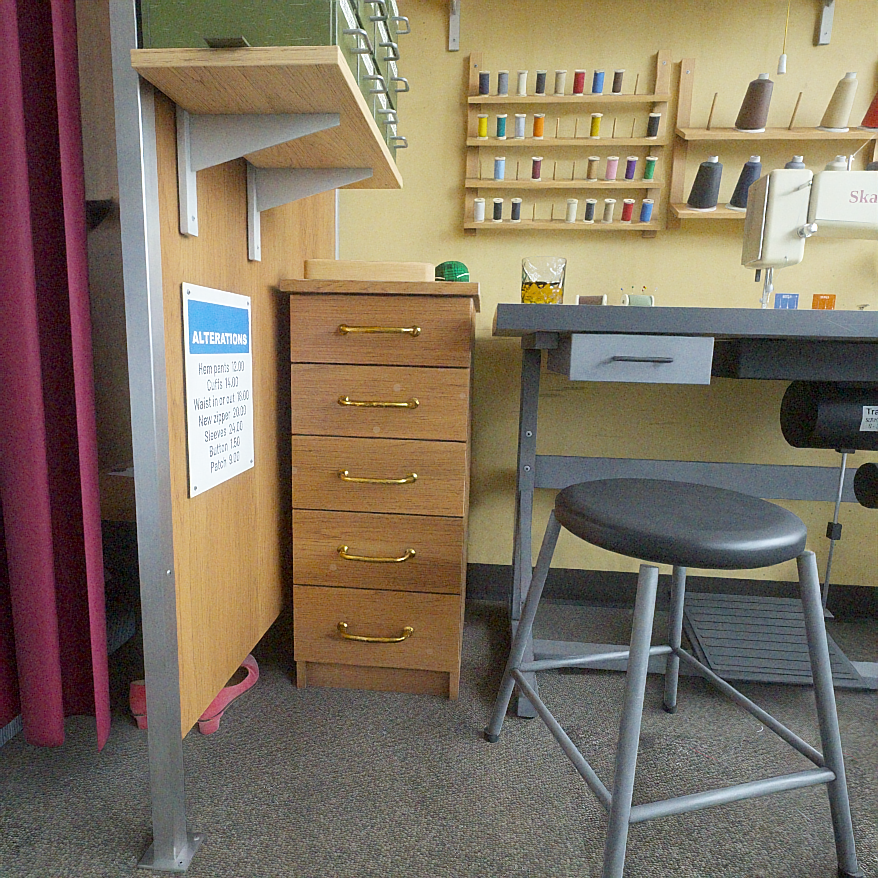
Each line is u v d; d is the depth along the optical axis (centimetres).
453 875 75.4
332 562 108.7
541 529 155.1
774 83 134.2
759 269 114.8
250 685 113.6
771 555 67.2
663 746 101.3
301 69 58.0
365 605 109.4
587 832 82.7
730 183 138.2
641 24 134.8
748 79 134.6
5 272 62.9
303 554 109.0
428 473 104.4
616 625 145.8
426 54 139.9
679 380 90.7
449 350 100.8
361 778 91.9
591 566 155.4
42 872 74.2
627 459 134.9
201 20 58.7
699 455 148.5
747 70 134.3
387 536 106.9
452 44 137.8
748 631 120.1
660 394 147.1
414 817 84.5
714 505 79.8
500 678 120.9
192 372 75.3
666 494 85.3
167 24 59.1
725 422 146.7
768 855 79.7
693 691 118.1
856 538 148.1
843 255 138.4
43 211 68.4
